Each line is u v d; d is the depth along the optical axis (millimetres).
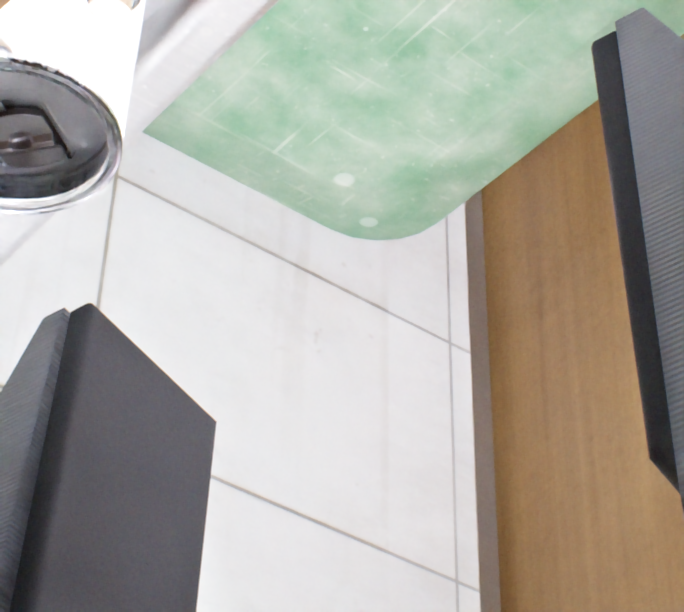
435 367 1352
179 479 120
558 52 1093
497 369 1399
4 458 112
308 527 1181
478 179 1191
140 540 113
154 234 1242
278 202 1215
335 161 1167
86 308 120
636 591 1159
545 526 1265
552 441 1301
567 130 1463
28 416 114
